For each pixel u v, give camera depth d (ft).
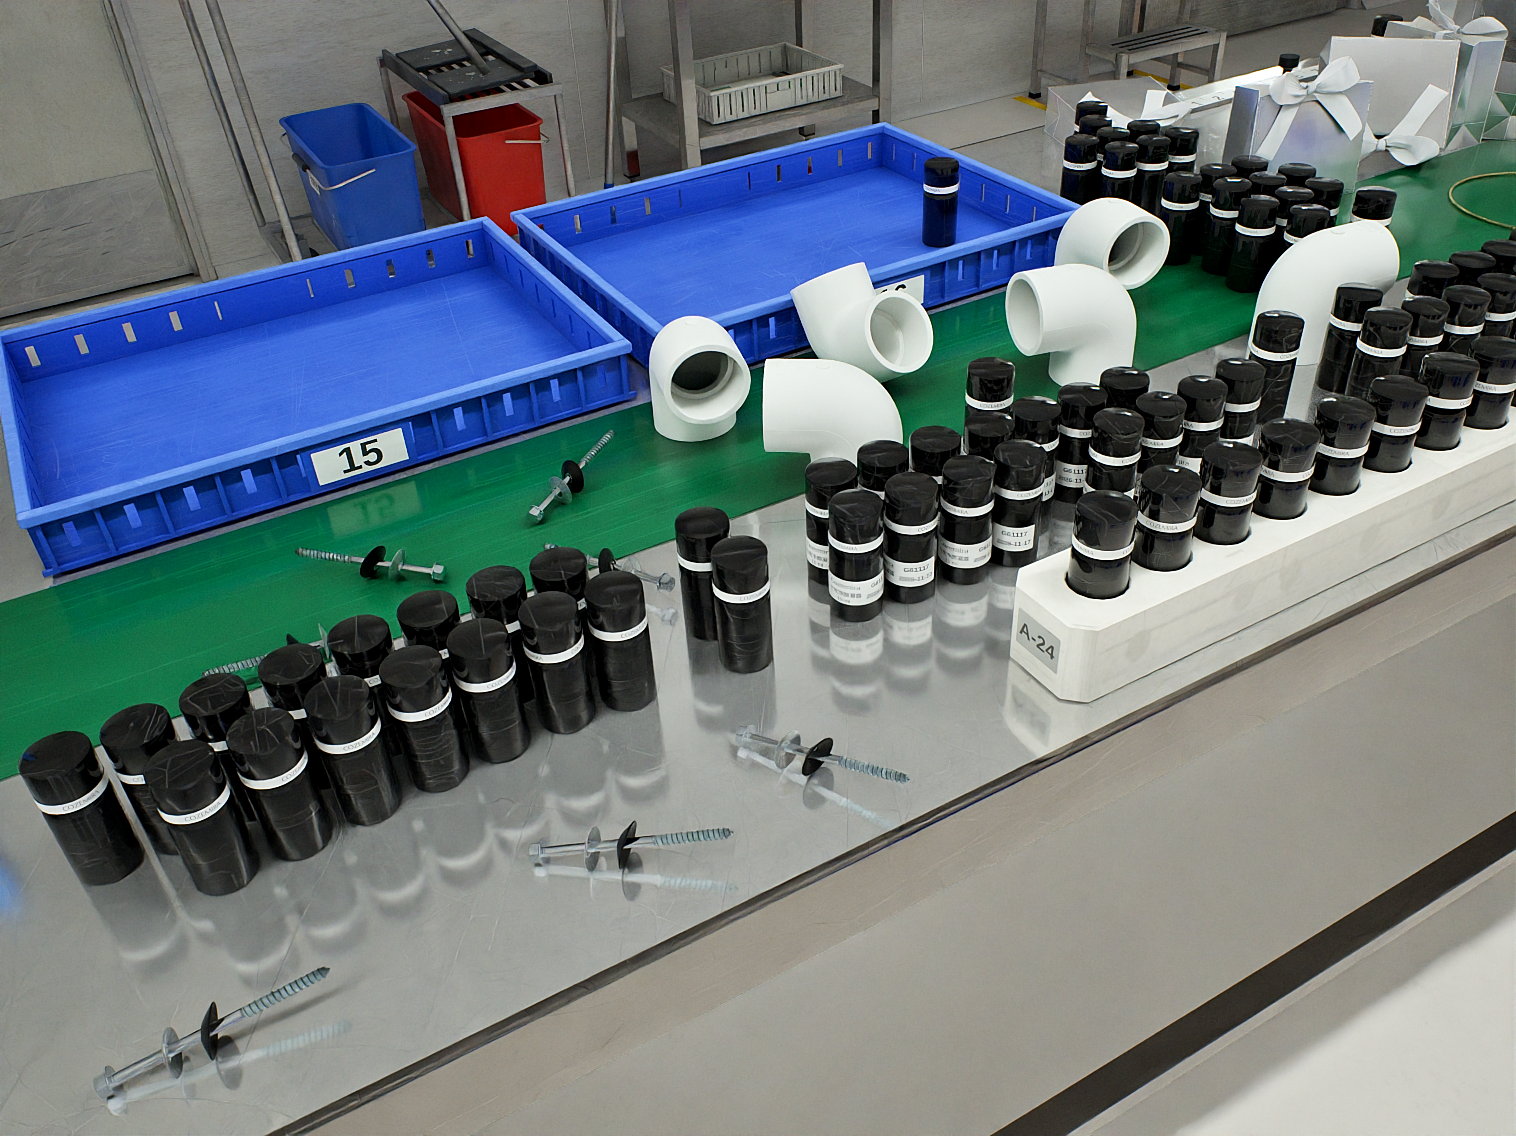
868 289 2.958
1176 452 2.463
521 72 9.316
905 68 12.939
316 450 2.683
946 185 3.511
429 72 9.838
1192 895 5.048
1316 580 2.280
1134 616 2.044
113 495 2.510
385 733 2.054
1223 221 3.337
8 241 9.907
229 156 10.204
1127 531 2.004
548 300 3.288
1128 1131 4.278
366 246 3.485
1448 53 3.904
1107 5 13.813
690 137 10.346
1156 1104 4.350
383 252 3.509
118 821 1.873
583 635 2.158
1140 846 5.261
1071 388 2.501
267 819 1.864
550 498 2.632
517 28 10.823
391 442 2.758
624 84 11.199
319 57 10.169
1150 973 4.769
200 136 10.027
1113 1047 4.531
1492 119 4.131
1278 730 5.761
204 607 2.441
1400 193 3.824
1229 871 5.134
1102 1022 4.614
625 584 2.054
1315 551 2.227
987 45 13.297
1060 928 4.953
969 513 2.286
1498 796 5.382
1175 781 5.542
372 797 1.939
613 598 2.026
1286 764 5.591
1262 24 15.096
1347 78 3.641
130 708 1.869
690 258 3.646
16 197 9.785
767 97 10.754
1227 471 2.096
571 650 2.020
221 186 10.287
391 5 10.240
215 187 10.268
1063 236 3.238
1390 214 3.229
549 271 3.567
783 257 3.618
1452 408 2.328
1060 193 3.775
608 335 2.972
